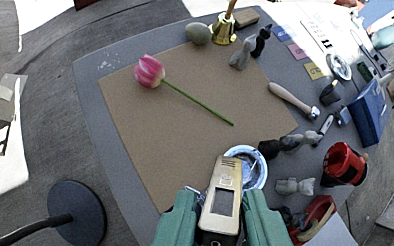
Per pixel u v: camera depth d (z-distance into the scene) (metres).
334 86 0.458
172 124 0.426
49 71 1.143
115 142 0.394
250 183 0.414
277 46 0.549
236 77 0.489
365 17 0.758
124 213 0.355
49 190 0.882
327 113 0.509
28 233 0.417
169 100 0.441
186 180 0.395
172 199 0.379
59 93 1.114
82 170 1.009
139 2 1.448
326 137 0.484
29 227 0.427
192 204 0.094
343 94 0.547
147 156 0.397
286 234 0.065
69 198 0.887
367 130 0.466
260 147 0.431
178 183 0.390
